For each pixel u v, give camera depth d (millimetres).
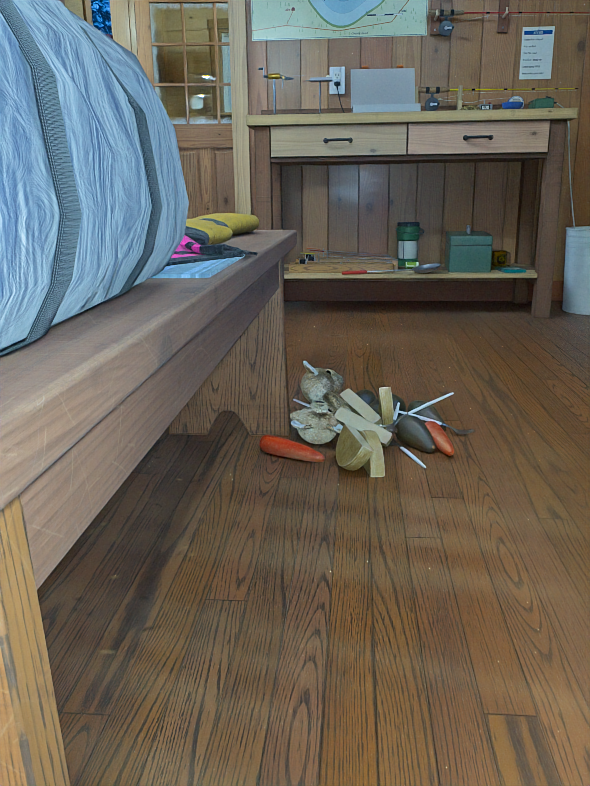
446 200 3412
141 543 1133
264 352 1568
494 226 3426
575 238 3069
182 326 587
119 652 865
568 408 1796
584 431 1625
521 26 3177
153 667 837
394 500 1278
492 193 3385
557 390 1957
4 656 331
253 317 1148
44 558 380
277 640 884
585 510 1228
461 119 2828
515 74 3234
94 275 441
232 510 1247
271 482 1364
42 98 341
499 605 953
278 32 3266
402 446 1546
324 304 3493
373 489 1326
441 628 904
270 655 855
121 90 502
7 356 404
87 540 1148
